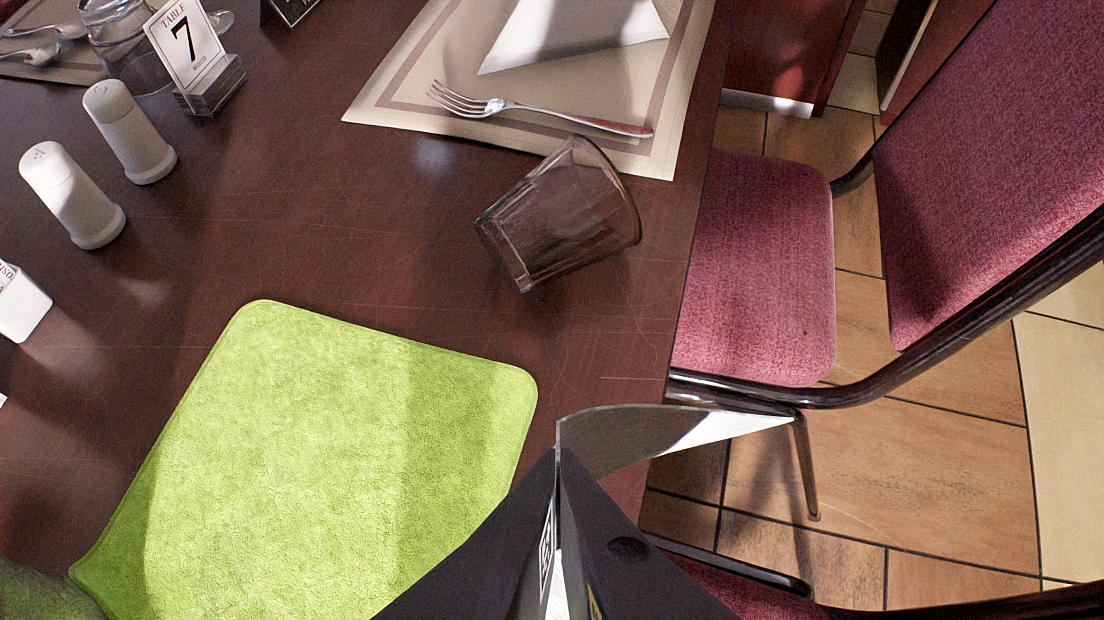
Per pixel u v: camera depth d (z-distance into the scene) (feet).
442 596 0.237
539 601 0.310
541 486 0.339
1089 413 3.689
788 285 2.467
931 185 2.129
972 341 1.837
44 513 1.093
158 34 1.560
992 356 3.968
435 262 1.433
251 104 1.803
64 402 1.236
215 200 1.571
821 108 5.303
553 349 1.291
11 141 1.773
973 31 2.107
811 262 2.546
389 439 1.176
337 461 1.152
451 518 1.087
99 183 1.631
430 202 1.545
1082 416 3.680
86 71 1.953
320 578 1.028
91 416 1.217
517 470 1.143
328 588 1.019
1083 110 1.463
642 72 1.815
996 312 1.708
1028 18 1.777
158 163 1.600
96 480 1.135
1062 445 3.576
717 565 2.094
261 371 1.267
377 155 1.650
